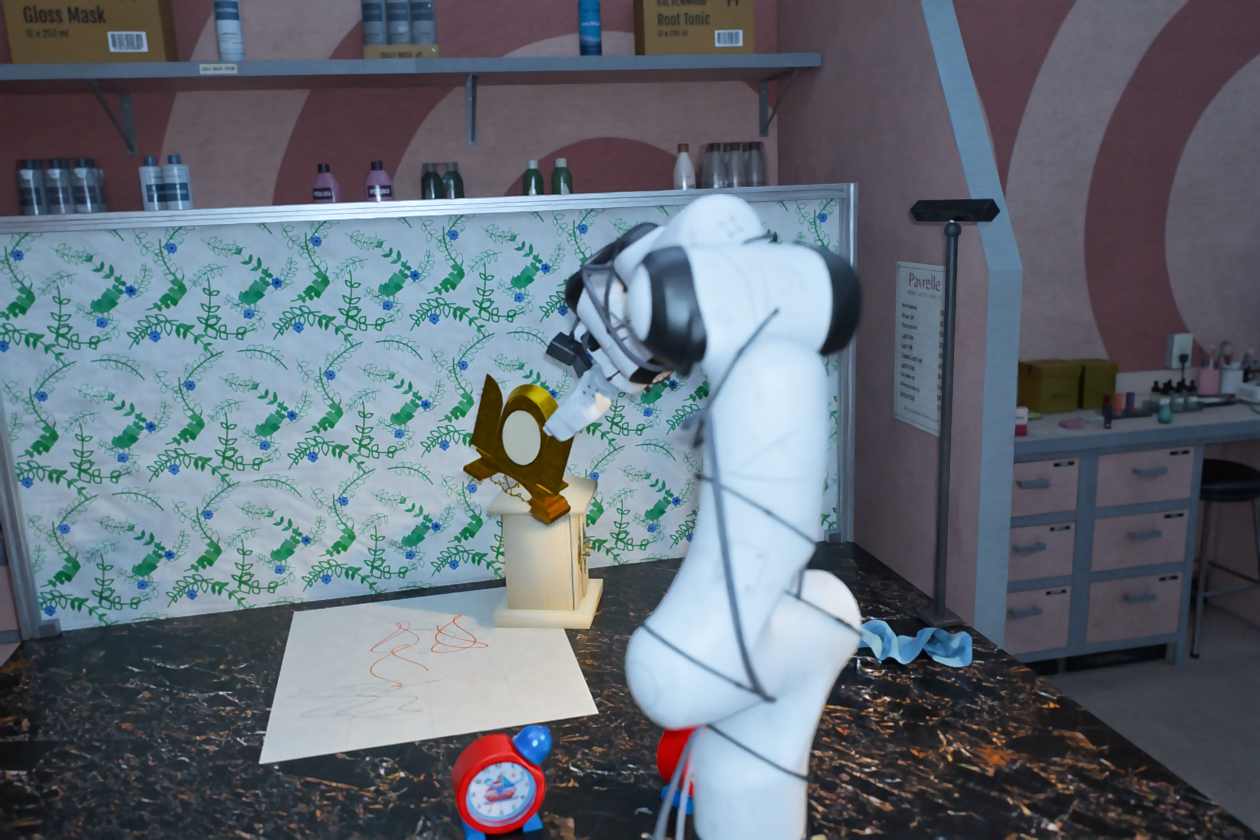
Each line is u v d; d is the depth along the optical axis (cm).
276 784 138.0
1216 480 325.9
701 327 86.8
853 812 126.7
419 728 151.2
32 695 166.7
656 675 87.5
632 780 135.6
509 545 184.3
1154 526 314.7
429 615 192.6
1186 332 351.4
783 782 94.2
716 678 87.4
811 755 139.8
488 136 291.3
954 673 161.6
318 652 178.5
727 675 87.8
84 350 183.0
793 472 84.8
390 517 202.1
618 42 292.9
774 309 87.5
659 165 302.8
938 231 217.5
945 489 174.9
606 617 188.5
